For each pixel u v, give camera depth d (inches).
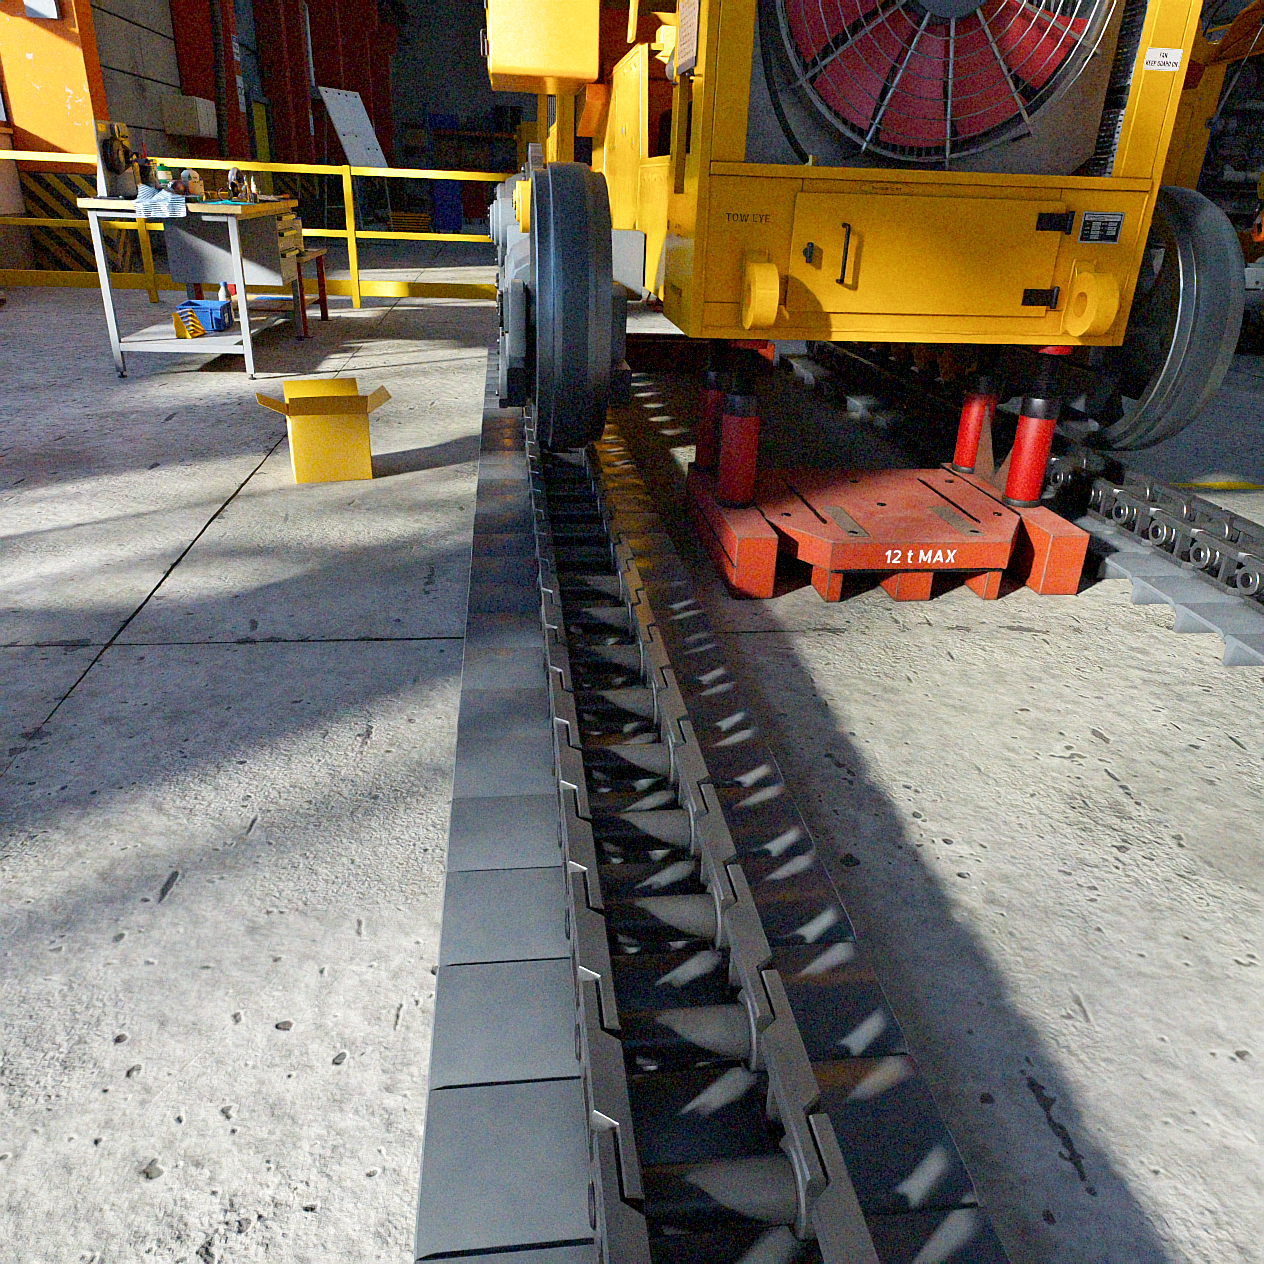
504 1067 47.56
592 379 111.28
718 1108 45.83
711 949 55.17
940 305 109.40
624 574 94.12
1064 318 111.88
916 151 114.36
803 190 103.24
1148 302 125.24
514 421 173.85
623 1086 40.79
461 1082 46.99
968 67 106.08
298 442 143.05
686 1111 45.62
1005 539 110.44
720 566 116.17
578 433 118.48
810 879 61.26
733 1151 43.83
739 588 110.12
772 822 66.61
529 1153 43.37
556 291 106.54
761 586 110.35
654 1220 37.66
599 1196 36.54
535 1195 41.60
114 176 201.92
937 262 107.46
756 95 106.35
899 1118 45.72
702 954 54.97
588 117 216.48
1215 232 117.13
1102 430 131.94
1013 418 169.89
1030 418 117.74
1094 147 112.81
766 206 103.43
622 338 121.28
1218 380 121.28
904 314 109.79
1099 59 109.13
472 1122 44.68
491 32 188.59
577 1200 41.47
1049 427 117.73
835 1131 44.96
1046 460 119.79
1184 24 101.33
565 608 89.16
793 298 107.13
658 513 128.43
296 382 150.87
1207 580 111.85
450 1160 42.93
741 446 113.95
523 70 192.00
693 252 104.60
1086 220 108.00
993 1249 40.27
